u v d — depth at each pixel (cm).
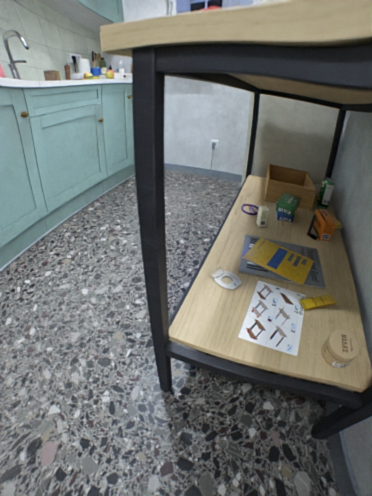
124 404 64.4
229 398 67.4
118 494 45.9
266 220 92.6
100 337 84.5
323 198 108.8
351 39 14.9
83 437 54.4
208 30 17.7
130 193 189.7
